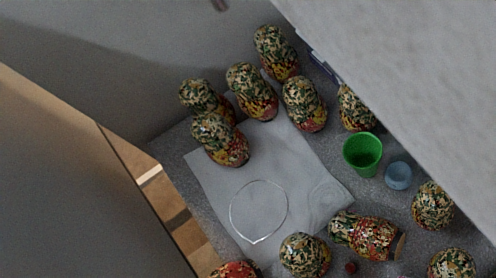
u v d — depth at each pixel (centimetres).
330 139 90.3
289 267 66.1
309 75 96.5
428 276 72.0
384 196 85.0
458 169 20.4
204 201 86.5
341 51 24.0
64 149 77.4
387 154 88.4
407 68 17.5
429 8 13.0
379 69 20.5
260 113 86.1
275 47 82.4
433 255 74.1
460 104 15.5
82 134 91.0
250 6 83.9
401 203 84.3
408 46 16.0
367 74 22.7
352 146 81.0
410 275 79.1
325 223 83.6
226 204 86.0
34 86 86.6
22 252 47.8
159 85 84.3
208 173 88.6
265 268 80.9
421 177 86.1
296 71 91.6
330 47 25.4
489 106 13.8
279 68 87.7
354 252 81.2
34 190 59.0
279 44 82.6
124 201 84.7
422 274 79.1
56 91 71.0
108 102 79.5
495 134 14.7
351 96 75.7
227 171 88.6
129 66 76.5
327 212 83.0
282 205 85.4
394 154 88.3
